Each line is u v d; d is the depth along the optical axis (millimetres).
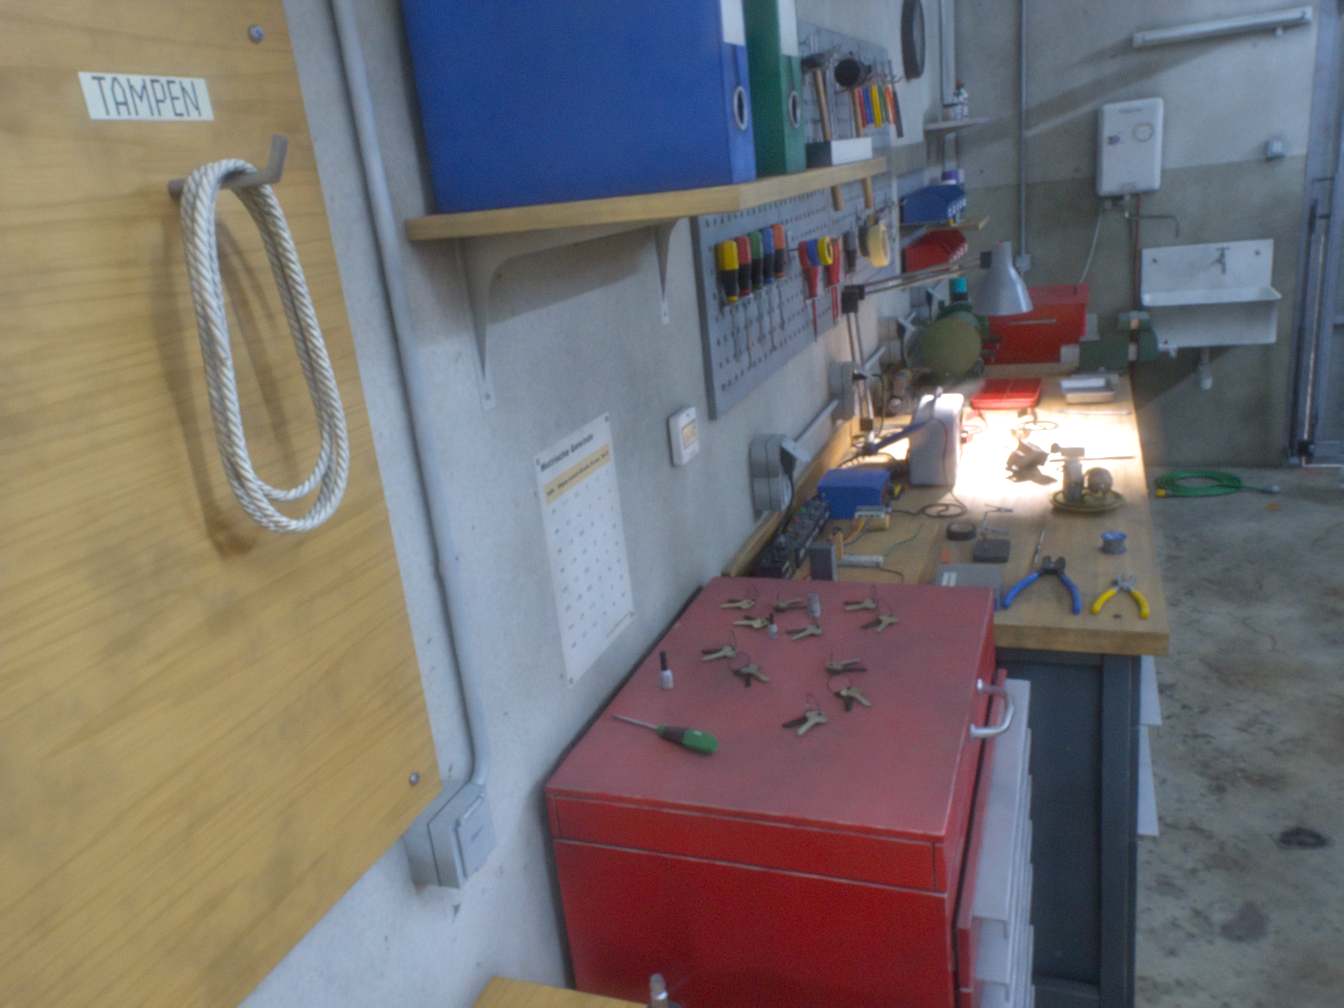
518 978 1168
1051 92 4758
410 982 980
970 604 1507
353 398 871
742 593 1632
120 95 662
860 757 1162
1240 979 2097
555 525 1235
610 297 1372
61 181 625
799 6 2251
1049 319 3432
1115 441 2499
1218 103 4559
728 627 1519
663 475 1553
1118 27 4594
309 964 852
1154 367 4978
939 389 2453
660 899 1170
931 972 1076
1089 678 1715
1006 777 1314
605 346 1360
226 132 742
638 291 1459
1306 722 2918
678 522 1613
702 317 1690
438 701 1015
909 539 1996
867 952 1096
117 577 662
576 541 1287
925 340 3179
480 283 1050
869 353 3039
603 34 873
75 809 638
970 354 3147
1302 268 4646
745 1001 1175
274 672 790
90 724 646
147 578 683
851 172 1246
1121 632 1600
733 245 1709
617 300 1393
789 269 2151
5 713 597
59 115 624
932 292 3715
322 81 854
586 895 1207
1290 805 2588
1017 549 1947
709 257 1692
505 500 1128
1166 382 4981
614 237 1382
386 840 920
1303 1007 2022
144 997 688
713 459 1763
